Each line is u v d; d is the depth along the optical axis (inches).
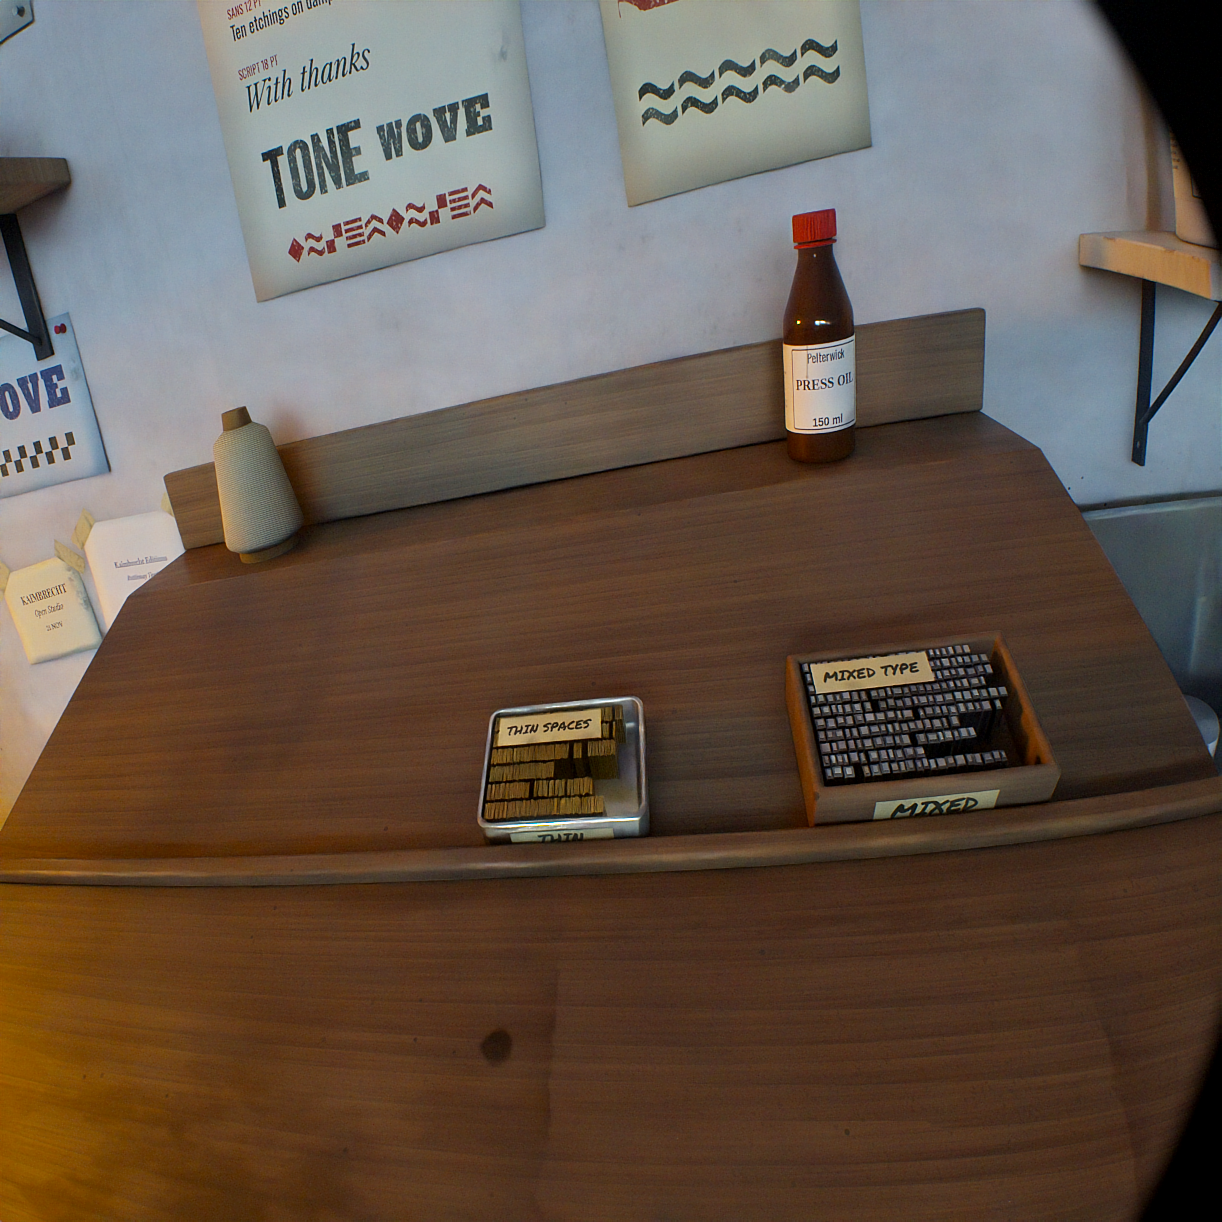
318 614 22.22
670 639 17.71
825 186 21.64
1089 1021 10.14
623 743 15.98
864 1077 10.79
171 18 23.15
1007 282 21.45
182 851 17.60
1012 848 12.26
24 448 30.75
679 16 20.56
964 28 19.03
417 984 13.86
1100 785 12.39
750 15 20.13
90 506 31.39
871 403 22.59
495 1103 12.12
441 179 23.65
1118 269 18.40
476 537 22.54
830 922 12.48
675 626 17.93
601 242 23.62
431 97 22.74
